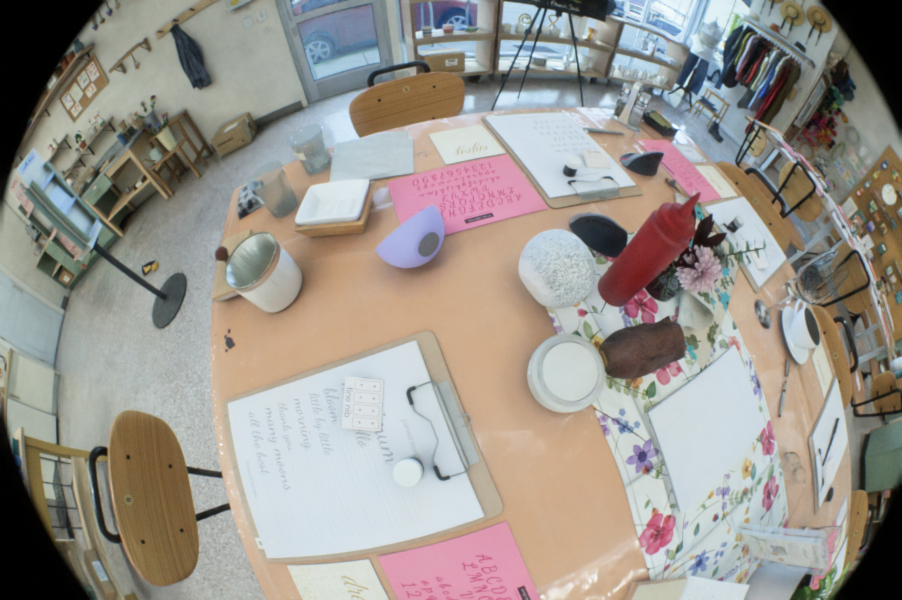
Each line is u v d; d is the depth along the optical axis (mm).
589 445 294
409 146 518
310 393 312
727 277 399
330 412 304
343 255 404
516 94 2110
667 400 305
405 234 313
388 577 221
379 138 535
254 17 1045
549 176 475
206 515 379
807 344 281
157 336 1102
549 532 251
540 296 318
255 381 320
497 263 398
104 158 980
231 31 1034
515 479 281
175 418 916
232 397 304
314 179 485
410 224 311
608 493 267
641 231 264
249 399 303
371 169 484
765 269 410
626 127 606
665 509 247
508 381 329
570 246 290
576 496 268
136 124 1020
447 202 446
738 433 273
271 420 294
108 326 1105
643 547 227
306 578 209
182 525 275
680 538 223
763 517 201
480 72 2099
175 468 337
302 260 402
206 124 1663
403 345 341
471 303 372
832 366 300
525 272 319
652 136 601
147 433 296
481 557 238
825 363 305
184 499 321
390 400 313
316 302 371
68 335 1009
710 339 346
